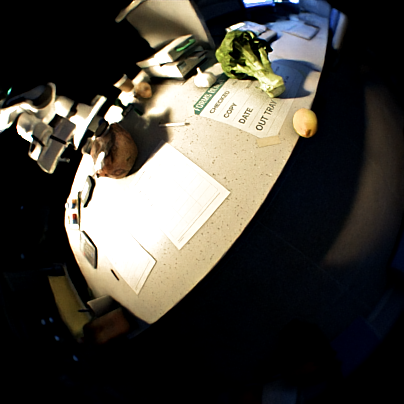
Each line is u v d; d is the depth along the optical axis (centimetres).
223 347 74.8
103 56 227.6
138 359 107.4
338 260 57.2
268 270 78.6
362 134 52.2
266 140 21.4
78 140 51.4
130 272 28.9
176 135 28.7
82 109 47.0
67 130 27.4
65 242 226.4
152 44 33.9
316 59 15.9
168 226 26.2
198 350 81.8
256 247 84.5
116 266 31.2
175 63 25.5
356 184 57.2
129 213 30.9
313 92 17.7
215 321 84.2
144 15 14.3
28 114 12.6
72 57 112.1
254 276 81.4
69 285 49.9
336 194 65.6
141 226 29.0
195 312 91.8
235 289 84.5
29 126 14.3
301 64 18.4
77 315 36.2
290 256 74.4
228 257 90.5
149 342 103.8
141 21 17.7
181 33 24.8
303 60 18.0
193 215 24.6
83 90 299.8
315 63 16.4
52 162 25.2
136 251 28.6
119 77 31.6
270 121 21.4
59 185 211.6
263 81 18.0
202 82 25.6
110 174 28.4
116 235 32.0
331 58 24.8
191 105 28.5
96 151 25.8
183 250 24.6
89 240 37.3
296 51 18.7
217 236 22.7
